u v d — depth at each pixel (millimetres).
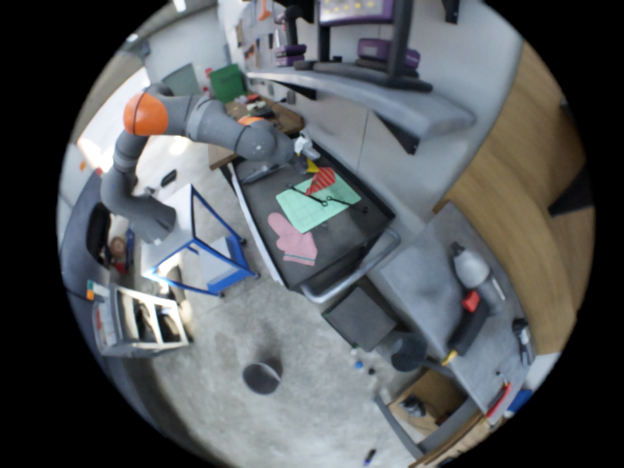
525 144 102
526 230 155
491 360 119
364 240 506
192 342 864
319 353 963
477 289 182
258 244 562
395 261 263
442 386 553
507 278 217
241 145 341
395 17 66
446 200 355
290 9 164
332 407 677
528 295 145
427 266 256
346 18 103
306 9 218
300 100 740
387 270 255
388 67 137
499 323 164
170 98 177
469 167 252
